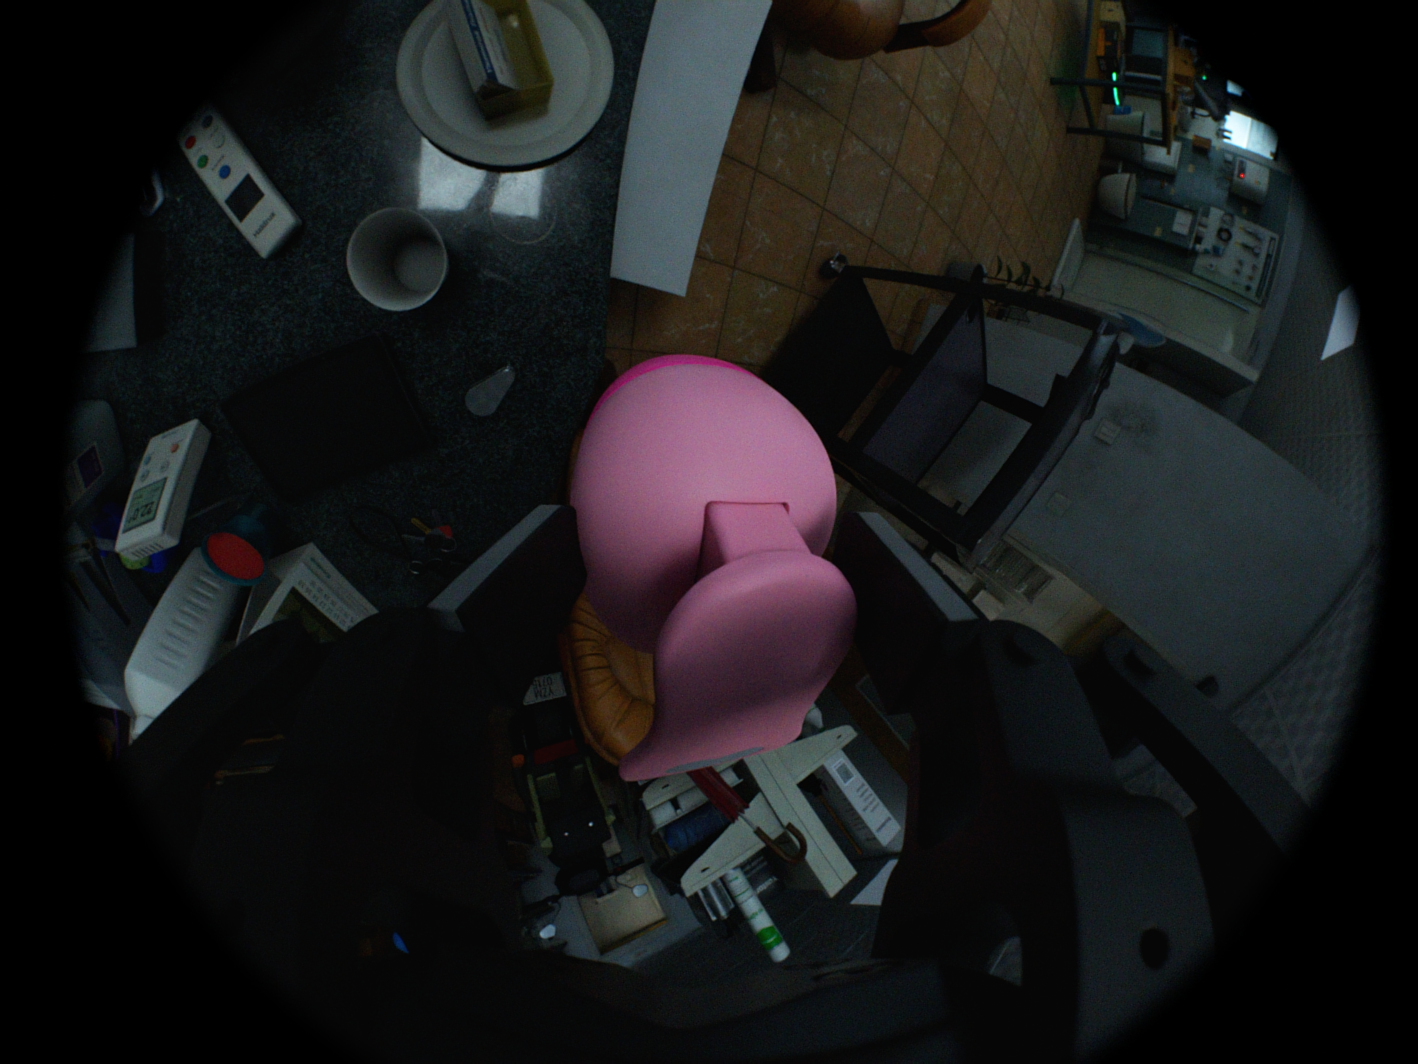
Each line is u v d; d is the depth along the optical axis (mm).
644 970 1986
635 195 461
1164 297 1660
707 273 963
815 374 1224
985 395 1095
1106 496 973
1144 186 1360
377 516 295
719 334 1122
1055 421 533
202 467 140
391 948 575
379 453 256
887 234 1172
